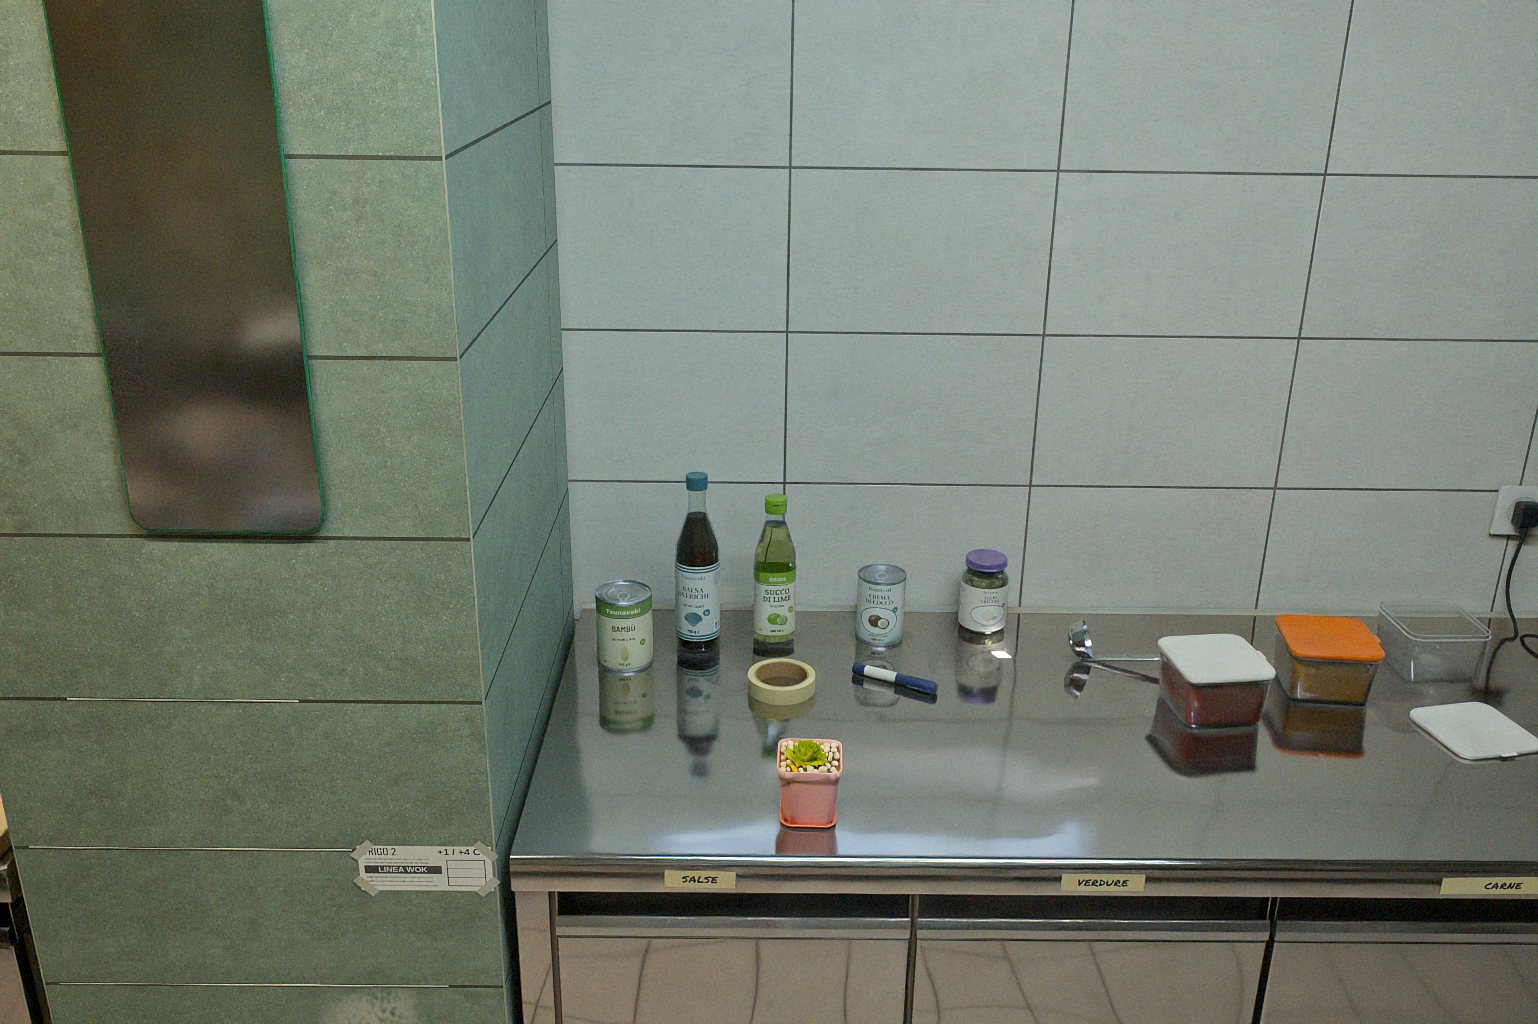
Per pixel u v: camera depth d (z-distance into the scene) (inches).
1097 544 87.77
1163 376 83.67
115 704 60.01
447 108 51.92
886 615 83.34
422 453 55.81
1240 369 83.53
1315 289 81.75
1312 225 80.32
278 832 62.51
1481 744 73.31
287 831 62.49
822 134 78.26
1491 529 87.18
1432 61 76.98
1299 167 79.09
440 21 50.65
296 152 51.37
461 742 60.82
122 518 56.77
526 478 70.48
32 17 49.56
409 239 52.59
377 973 65.49
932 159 78.81
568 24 75.99
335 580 57.87
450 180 52.55
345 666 59.38
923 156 78.74
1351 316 82.37
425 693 59.90
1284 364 83.43
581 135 78.20
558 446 81.63
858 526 87.21
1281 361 83.36
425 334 53.97
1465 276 81.50
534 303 72.38
